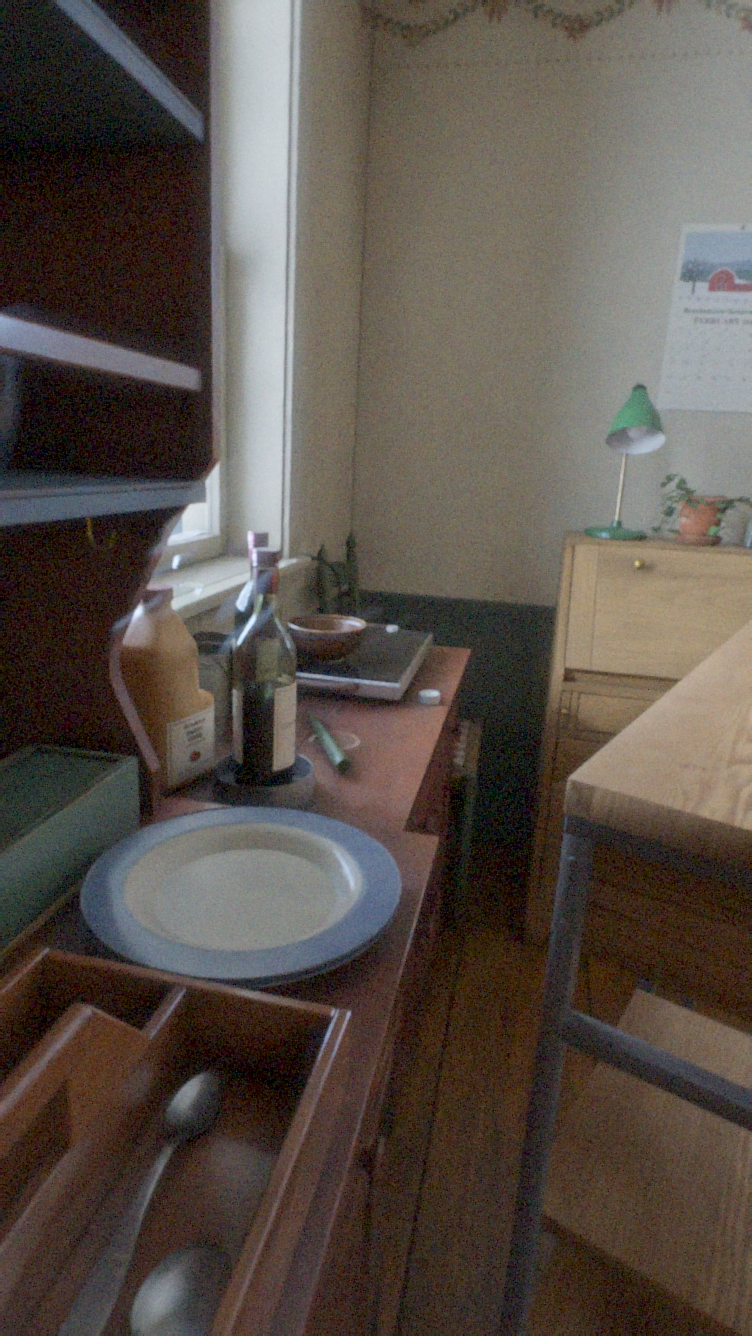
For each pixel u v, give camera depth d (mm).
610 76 1948
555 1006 717
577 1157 872
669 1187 842
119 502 555
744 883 595
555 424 2186
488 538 2307
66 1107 344
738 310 2014
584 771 664
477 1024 1735
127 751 789
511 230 2083
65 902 643
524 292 2116
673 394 2097
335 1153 428
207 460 692
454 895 2045
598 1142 893
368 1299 826
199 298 657
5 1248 307
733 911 629
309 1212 394
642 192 1997
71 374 698
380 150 2101
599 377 2130
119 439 704
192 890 649
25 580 763
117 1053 381
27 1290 326
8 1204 380
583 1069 1622
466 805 1967
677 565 1899
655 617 1851
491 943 2029
